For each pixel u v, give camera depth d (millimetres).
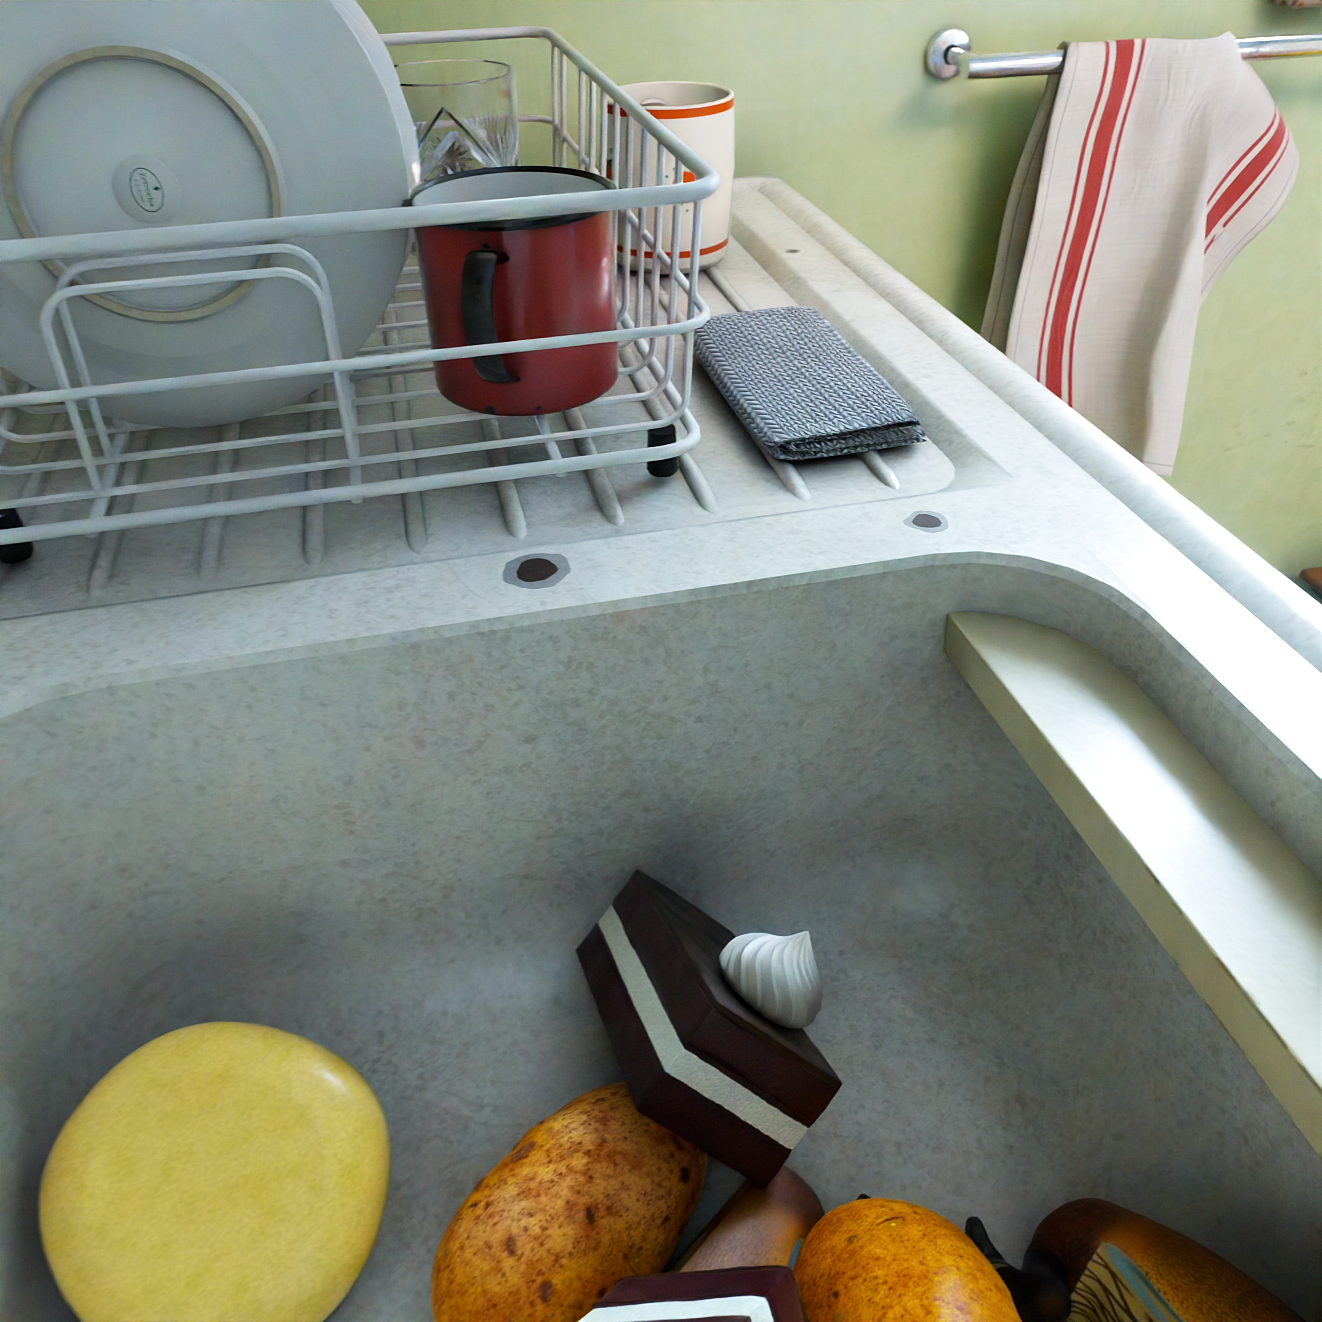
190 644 390
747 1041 345
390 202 458
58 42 398
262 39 416
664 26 813
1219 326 1068
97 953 419
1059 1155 414
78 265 425
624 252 556
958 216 946
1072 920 458
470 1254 340
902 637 445
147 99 412
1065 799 375
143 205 428
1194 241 880
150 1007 440
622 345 551
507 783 437
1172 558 423
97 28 399
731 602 418
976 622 436
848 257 706
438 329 474
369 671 398
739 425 538
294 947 454
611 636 413
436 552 450
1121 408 957
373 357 406
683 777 456
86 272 435
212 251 434
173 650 387
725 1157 350
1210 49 829
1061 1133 421
